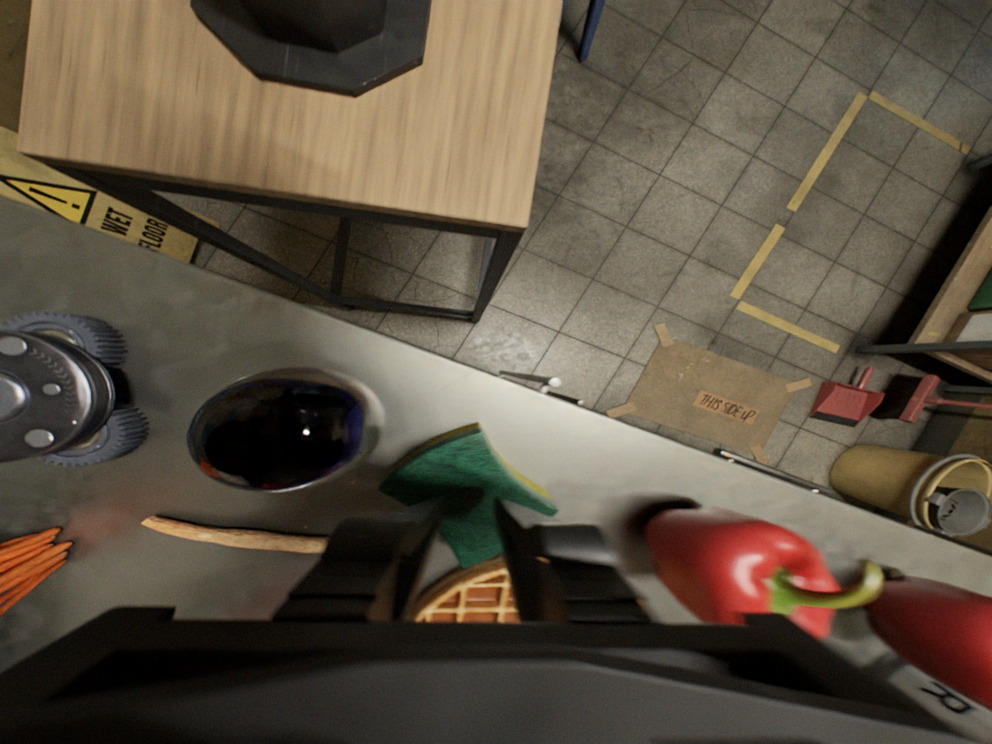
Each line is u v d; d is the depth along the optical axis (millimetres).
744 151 1110
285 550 164
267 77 262
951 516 1009
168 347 159
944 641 174
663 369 1110
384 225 972
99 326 150
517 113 294
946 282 1083
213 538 159
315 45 258
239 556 169
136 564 163
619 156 1054
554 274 1047
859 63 1149
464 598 168
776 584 140
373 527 80
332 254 957
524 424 185
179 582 166
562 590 65
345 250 849
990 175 1248
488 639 53
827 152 1150
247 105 265
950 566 231
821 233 1166
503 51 289
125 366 157
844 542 218
